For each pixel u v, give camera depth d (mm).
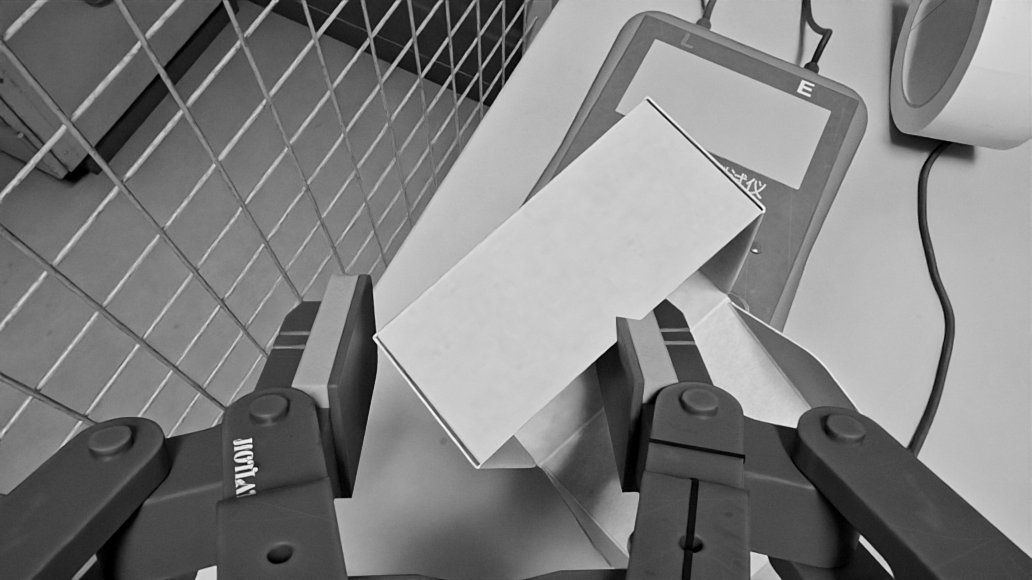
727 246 162
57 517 89
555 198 138
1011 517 358
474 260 138
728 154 355
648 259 133
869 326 393
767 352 198
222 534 81
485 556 343
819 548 107
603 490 196
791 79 374
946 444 370
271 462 97
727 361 196
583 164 139
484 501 352
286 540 80
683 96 367
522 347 133
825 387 180
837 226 415
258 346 586
